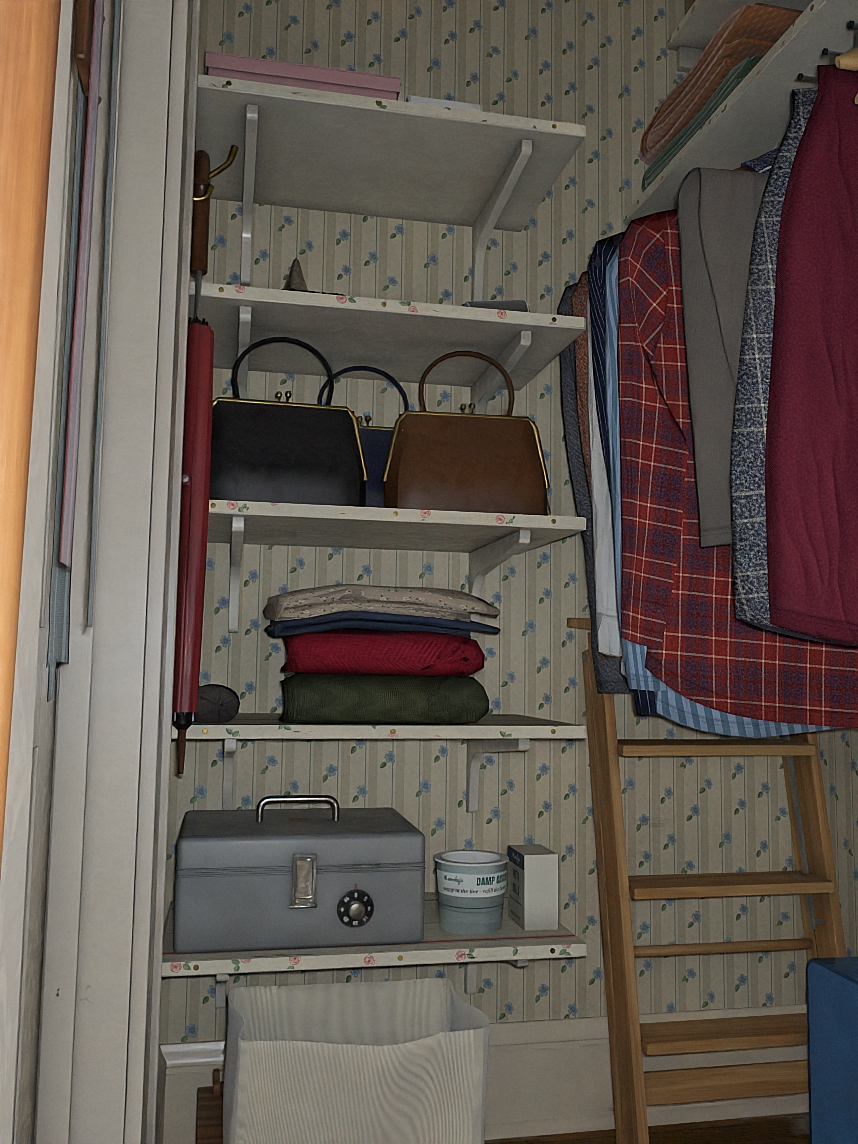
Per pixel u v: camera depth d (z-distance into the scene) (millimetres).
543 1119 1757
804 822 1788
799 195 1122
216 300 1447
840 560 1085
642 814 1869
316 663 1391
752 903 1898
